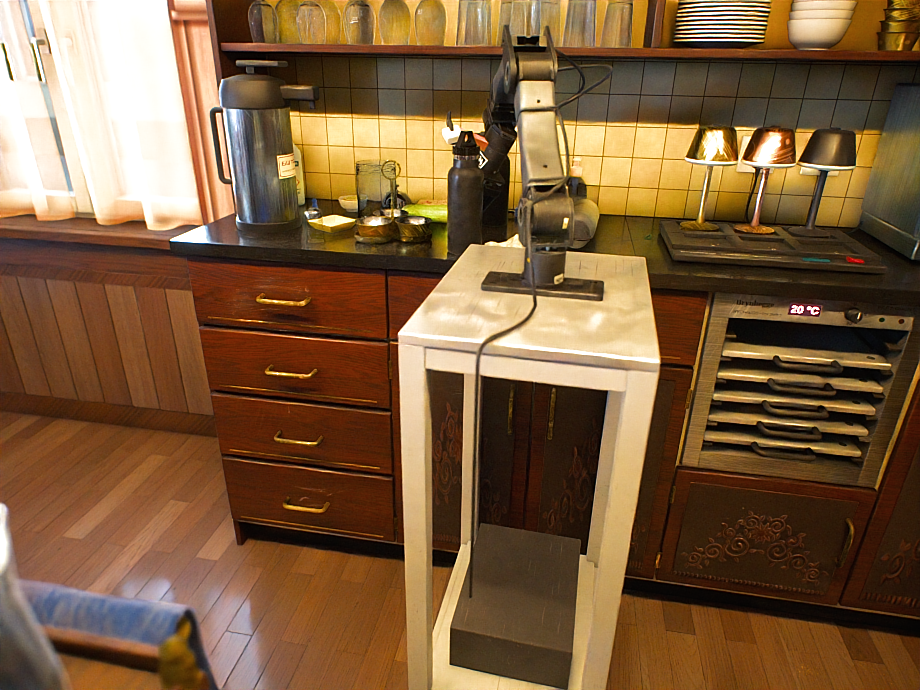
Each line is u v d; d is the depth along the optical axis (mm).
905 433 1258
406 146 1683
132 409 2288
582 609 1308
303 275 1358
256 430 1560
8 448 2189
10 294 2178
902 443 1267
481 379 1314
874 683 1403
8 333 2252
